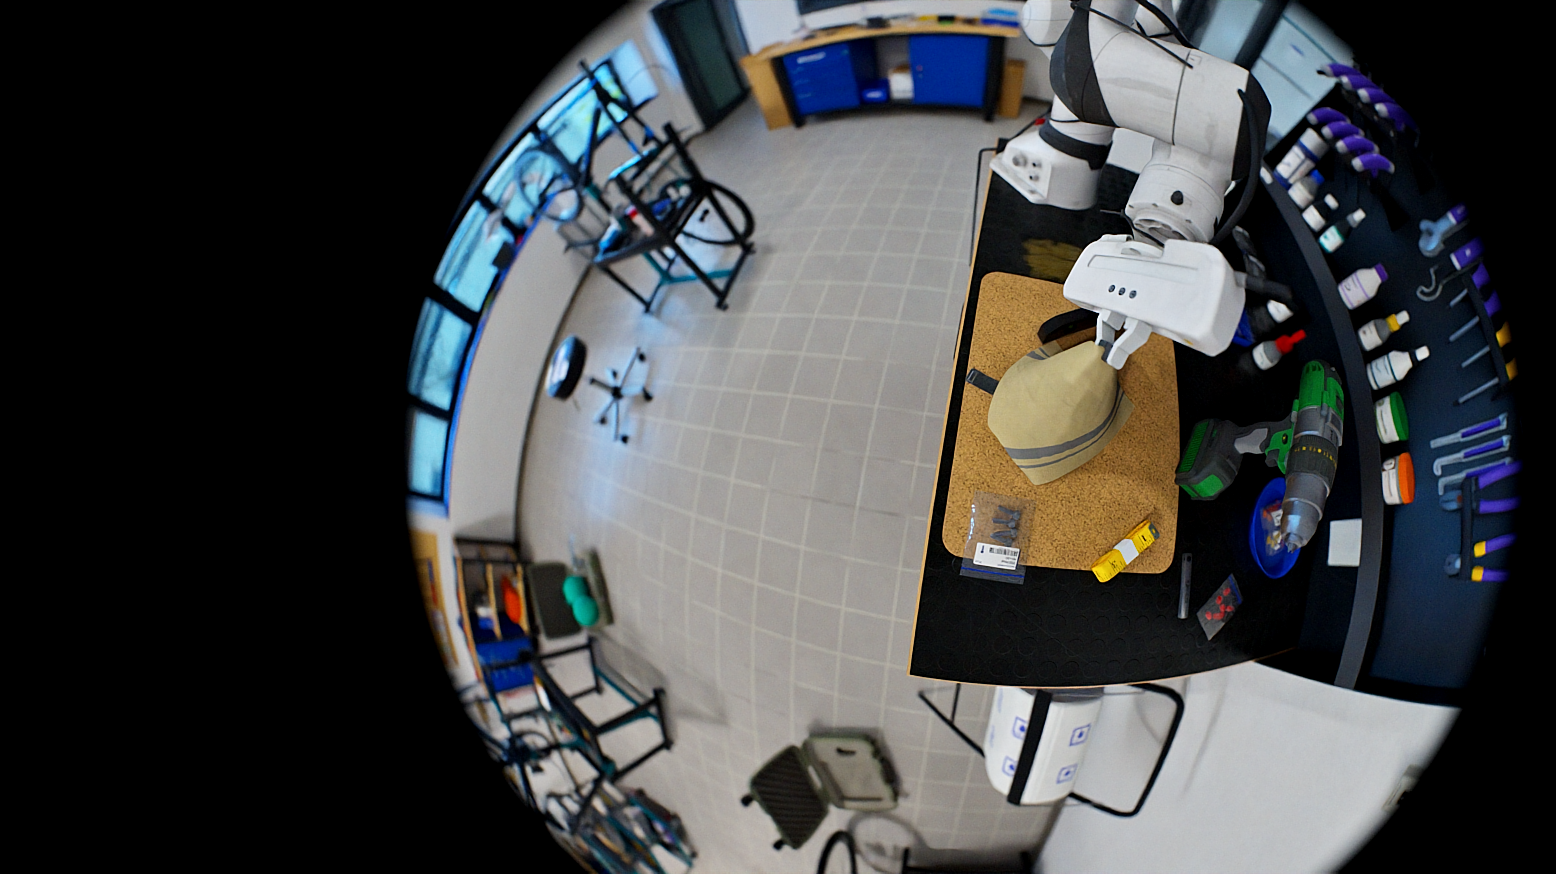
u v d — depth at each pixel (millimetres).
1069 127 332
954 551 367
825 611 1166
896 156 1675
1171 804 446
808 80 1304
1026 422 353
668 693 1000
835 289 1435
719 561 1175
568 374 758
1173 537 378
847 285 1441
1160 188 187
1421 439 146
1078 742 553
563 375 736
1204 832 281
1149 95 115
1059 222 472
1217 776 376
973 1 915
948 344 1394
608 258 830
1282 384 439
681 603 1119
